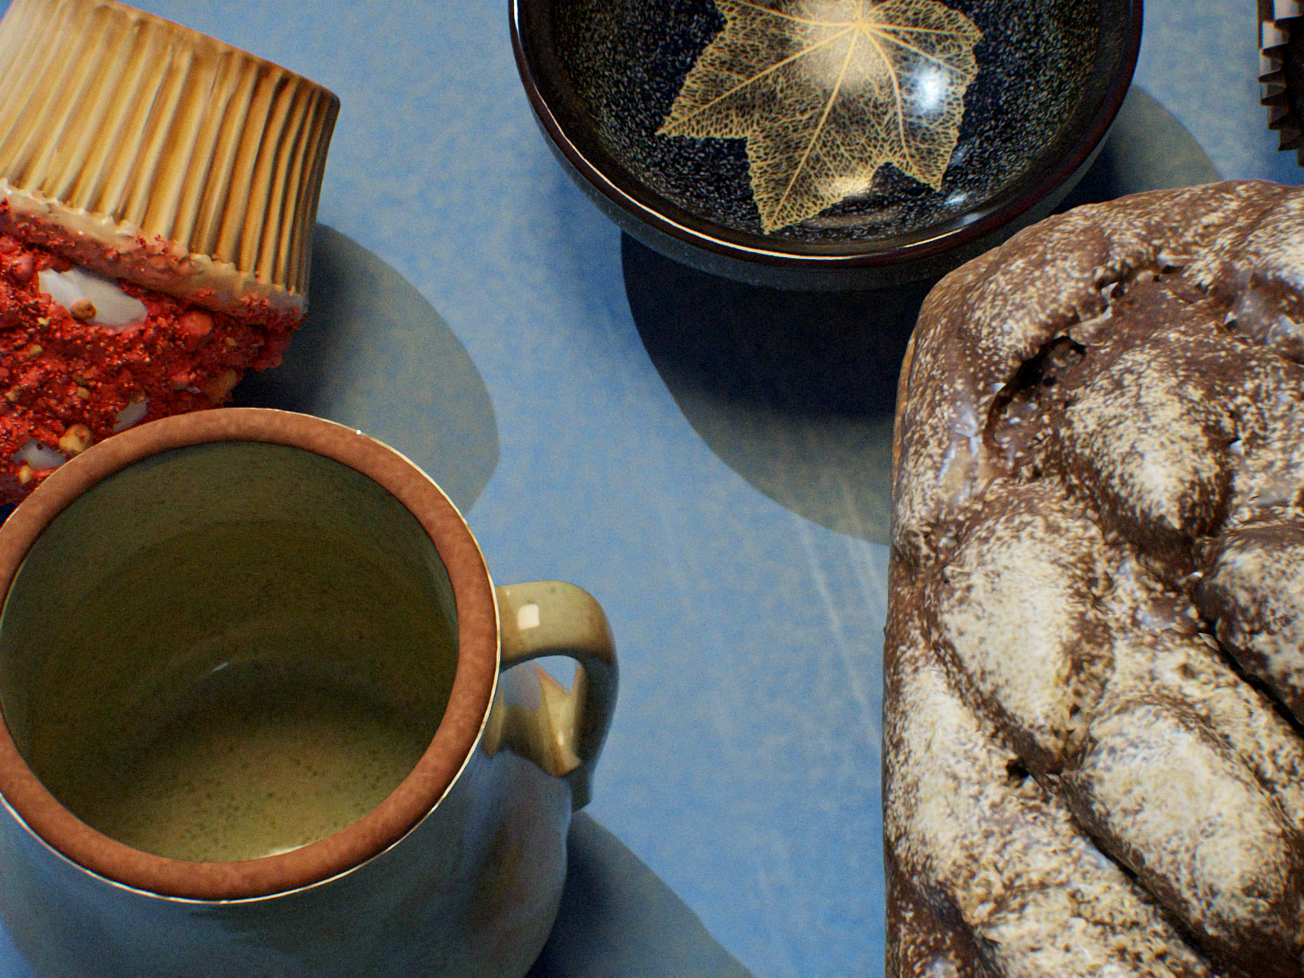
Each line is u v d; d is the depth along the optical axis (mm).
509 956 501
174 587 532
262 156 540
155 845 537
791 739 553
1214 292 478
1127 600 457
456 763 462
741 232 548
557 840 507
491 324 585
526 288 587
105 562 496
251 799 540
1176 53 604
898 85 588
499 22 609
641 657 559
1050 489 469
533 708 506
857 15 594
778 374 580
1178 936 441
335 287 588
